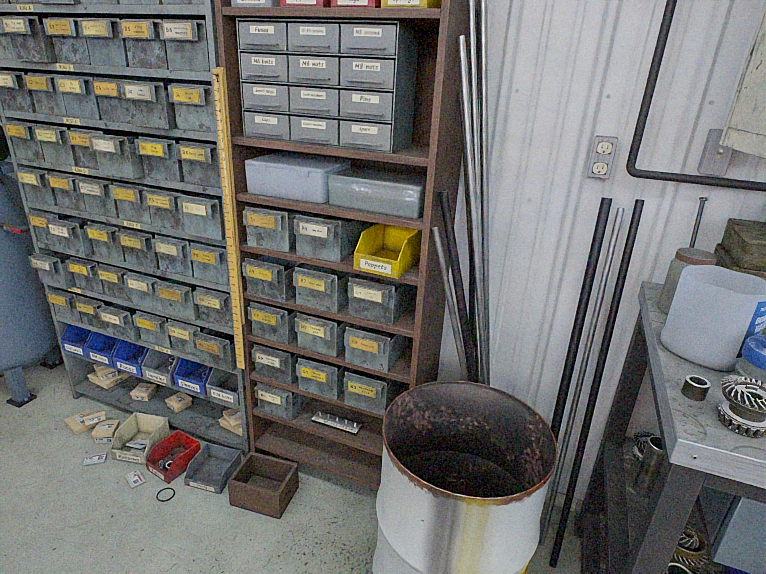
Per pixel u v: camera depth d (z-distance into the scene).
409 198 1.390
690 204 1.263
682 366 0.946
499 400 1.226
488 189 1.325
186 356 1.783
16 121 1.671
